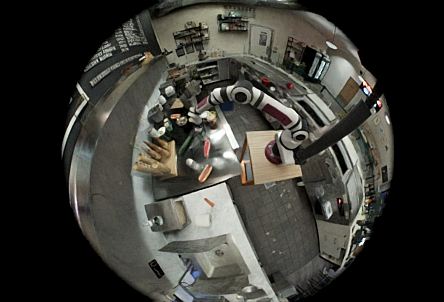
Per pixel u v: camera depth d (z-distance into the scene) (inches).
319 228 30.70
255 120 74.46
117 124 13.23
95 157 5.78
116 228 4.98
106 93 7.05
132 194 14.04
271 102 9.91
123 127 15.66
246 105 82.49
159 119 32.02
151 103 32.85
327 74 85.94
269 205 49.06
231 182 56.56
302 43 49.13
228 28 41.63
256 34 54.03
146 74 26.50
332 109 31.27
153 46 26.12
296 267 21.80
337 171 22.26
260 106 10.77
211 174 23.57
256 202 50.62
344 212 14.78
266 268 28.21
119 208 8.48
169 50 49.71
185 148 26.32
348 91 56.65
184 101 29.51
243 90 9.00
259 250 36.73
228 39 58.84
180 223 14.34
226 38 57.13
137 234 9.07
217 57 71.23
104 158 8.38
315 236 32.29
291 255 29.99
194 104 32.48
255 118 75.36
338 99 95.15
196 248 12.23
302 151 13.41
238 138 68.41
